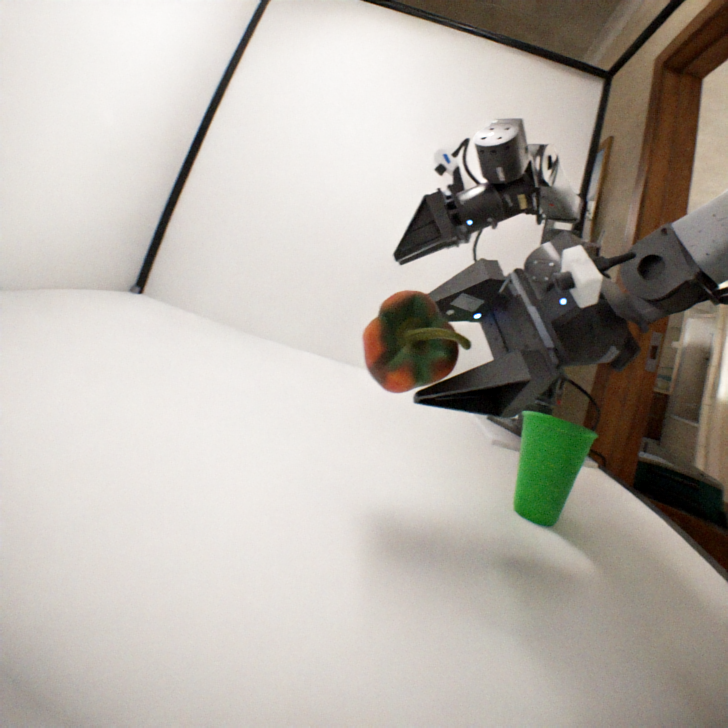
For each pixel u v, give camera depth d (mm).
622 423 1259
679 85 1521
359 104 1254
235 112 1219
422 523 357
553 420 500
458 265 1185
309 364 950
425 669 230
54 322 611
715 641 384
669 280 352
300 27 1288
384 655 227
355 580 259
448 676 232
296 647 218
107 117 821
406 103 1266
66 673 210
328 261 1159
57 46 702
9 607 232
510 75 1312
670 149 1465
